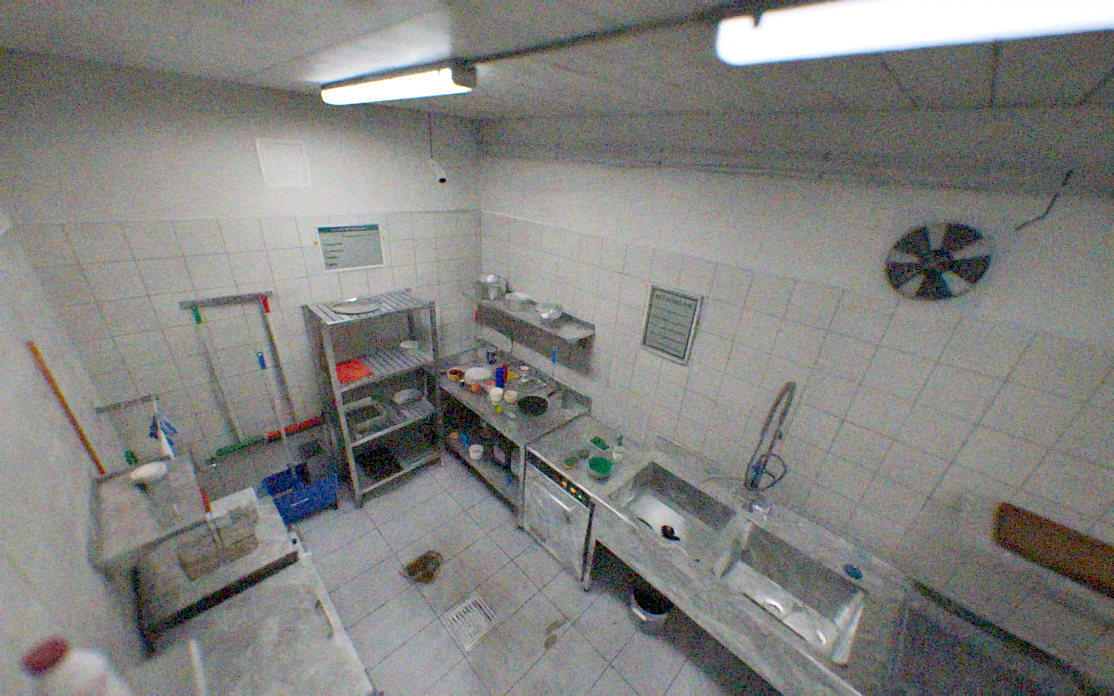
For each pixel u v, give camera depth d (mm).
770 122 1821
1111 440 1367
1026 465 1528
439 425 3514
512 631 2458
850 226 1715
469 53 1176
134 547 1405
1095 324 1326
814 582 2076
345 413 3104
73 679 646
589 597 2685
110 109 1902
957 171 1454
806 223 1825
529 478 2710
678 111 1984
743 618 1827
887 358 1745
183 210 2200
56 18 1139
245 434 2824
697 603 2004
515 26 912
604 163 2498
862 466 1925
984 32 542
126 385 2290
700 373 2410
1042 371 1436
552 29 910
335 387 2723
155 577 1712
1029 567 1338
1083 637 1542
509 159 3090
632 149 2277
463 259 3575
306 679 1446
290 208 2539
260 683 1426
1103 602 1239
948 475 1703
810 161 1754
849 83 1188
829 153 1657
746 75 1185
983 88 1129
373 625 2433
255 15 973
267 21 1014
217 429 2691
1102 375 1344
